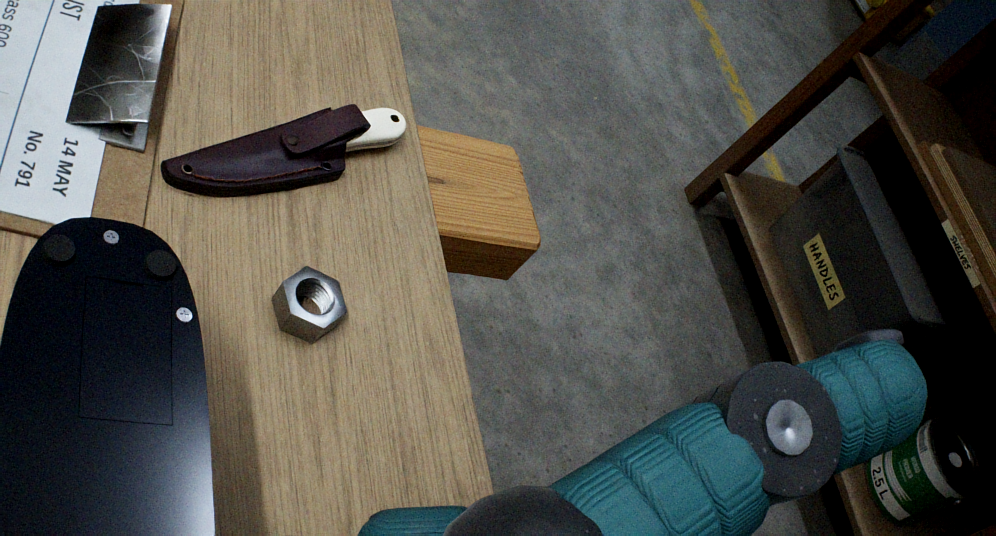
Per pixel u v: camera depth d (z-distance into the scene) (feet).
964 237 4.766
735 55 8.447
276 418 1.320
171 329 0.976
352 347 1.463
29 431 0.827
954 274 5.656
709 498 0.319
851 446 0.358
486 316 4.912
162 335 0.965
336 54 1.825
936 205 4.852
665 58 7.626
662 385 5.368
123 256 0.989
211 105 1.574
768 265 5.965
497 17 6.573
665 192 6.494
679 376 5.494
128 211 1.356
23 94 1.349
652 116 6.975
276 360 1.373
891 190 5.780
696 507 0.316
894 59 10.357
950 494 4.897
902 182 5.965
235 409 1.291
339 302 1.430
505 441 4.522
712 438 0.331
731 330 6.032
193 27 1.651
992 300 4.539
